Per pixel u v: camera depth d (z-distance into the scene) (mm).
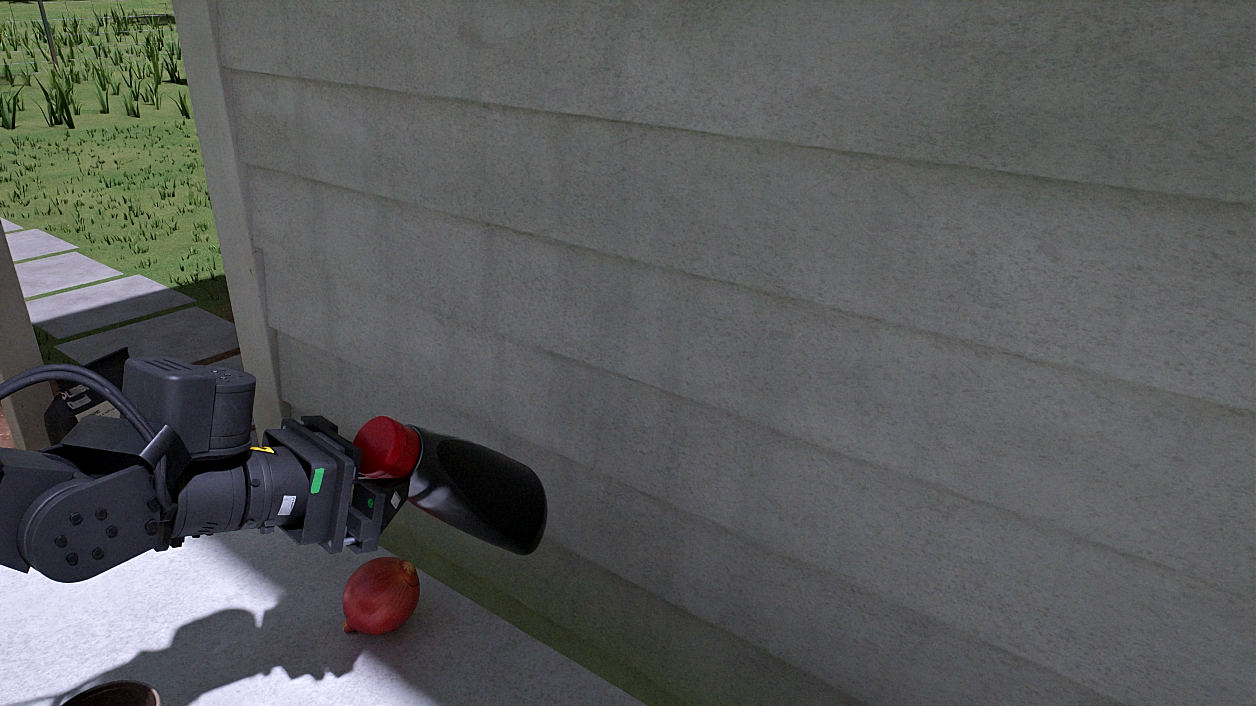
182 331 3495
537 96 775
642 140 728
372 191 975
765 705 844
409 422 1092
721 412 769
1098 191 526
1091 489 577
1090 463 574
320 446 641
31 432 2164
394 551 1225
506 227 871
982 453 618
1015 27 523
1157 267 515
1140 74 489
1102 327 541
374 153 958
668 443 816
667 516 853
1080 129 514
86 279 4072
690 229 718
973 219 575
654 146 722
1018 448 601
